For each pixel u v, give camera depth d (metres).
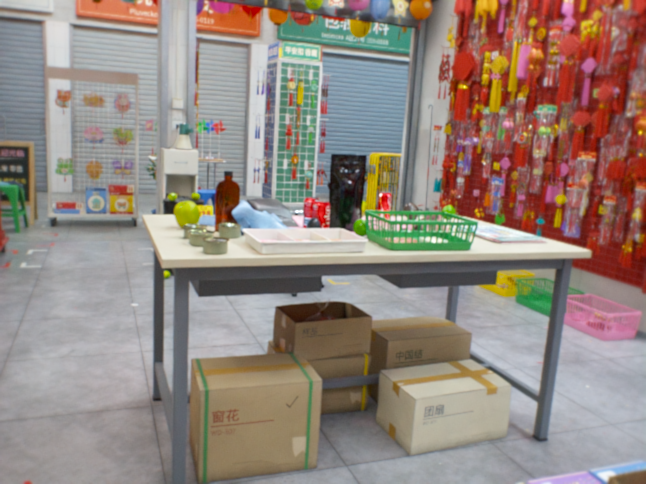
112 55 8.788
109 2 8.471
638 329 3.618
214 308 3.672
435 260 1.887
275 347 2.417
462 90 4.934
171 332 3.205
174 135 5.285
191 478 1.894
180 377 1.709
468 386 2.196
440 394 2.113
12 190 5.582
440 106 5.689
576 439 2.296
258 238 1.910
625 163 3.651
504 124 4.469
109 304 3.626
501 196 4.832
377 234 2.092
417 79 5.951
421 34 5.870
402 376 2.252
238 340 3.145
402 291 4.345
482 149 5.065
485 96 4.753
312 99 3.883
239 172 9.793
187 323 1.685
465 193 5.279
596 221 3.884
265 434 1.905
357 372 2.382
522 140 4.302
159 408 2.345
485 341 3.363
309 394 1.925
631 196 3.599
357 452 2.108
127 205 6.300
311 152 4.031
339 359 2.346
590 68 3.888
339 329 2.329
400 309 3.888
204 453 1.849
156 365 2.340
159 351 2.369
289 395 1.903
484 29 4.961
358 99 10.266
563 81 3.839
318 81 3.950
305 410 1.933
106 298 3.744
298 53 3.865
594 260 3.929
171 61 5.154
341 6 5.272
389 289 4.380
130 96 8.980
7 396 2.369
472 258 1.935
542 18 4.310
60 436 2.096
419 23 5.573
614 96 3.662
